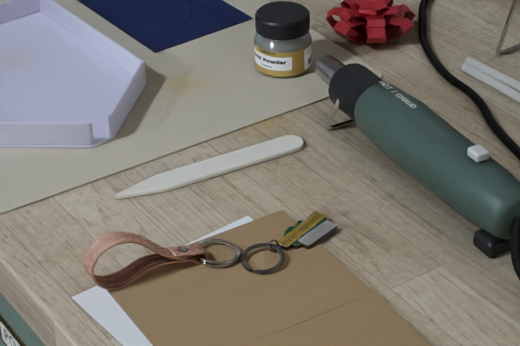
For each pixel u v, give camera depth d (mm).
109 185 926
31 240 872
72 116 999
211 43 1102
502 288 820
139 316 800
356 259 848
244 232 872
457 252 852
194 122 993
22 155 959
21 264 850
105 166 944
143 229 880
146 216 893
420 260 846
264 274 833
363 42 1103
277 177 931
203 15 1146
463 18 1137
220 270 838
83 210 901
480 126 984
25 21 1137
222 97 1025
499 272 833
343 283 824
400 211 892
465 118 995
